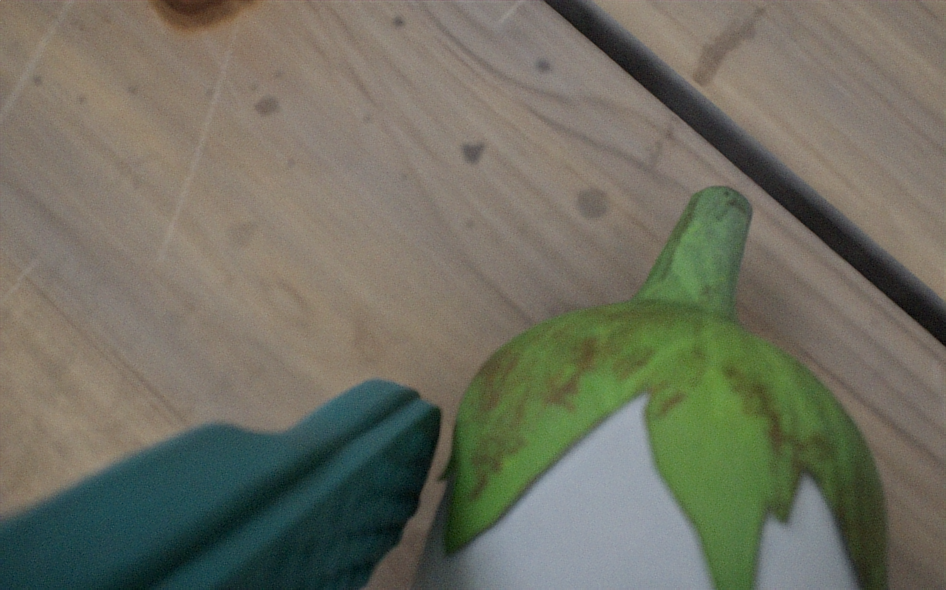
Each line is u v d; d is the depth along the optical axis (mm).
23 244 108
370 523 59
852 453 57
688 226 84
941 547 98
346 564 57
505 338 103
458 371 103
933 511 99
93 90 110
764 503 51
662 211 105
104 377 105
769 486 51
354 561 60
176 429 104
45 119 110
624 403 56
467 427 68
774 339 102
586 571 51
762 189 106
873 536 55
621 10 109
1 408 105
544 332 69
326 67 109
